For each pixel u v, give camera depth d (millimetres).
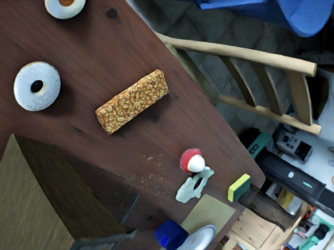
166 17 1238
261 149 2036
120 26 327
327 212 1557
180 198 579
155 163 488
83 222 203
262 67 635
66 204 211
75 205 219
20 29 243
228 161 668
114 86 363
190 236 687
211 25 1453
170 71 417
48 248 187
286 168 1884
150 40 367
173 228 581
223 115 1909
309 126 763
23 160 232
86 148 375
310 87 2635
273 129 2644
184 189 573
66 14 258
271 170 1929
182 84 446
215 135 577
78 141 361
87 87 336
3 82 255
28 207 213
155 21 1208
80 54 309
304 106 689
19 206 223
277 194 2612
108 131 371
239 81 812
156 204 547
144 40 361
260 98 2177
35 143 278
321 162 2656
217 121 559
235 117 2029
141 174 476
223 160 649
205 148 573
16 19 234
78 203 225
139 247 583
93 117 362
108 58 337
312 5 754
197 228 727
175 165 529
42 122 312
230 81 1793
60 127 333
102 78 345
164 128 464
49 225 191
